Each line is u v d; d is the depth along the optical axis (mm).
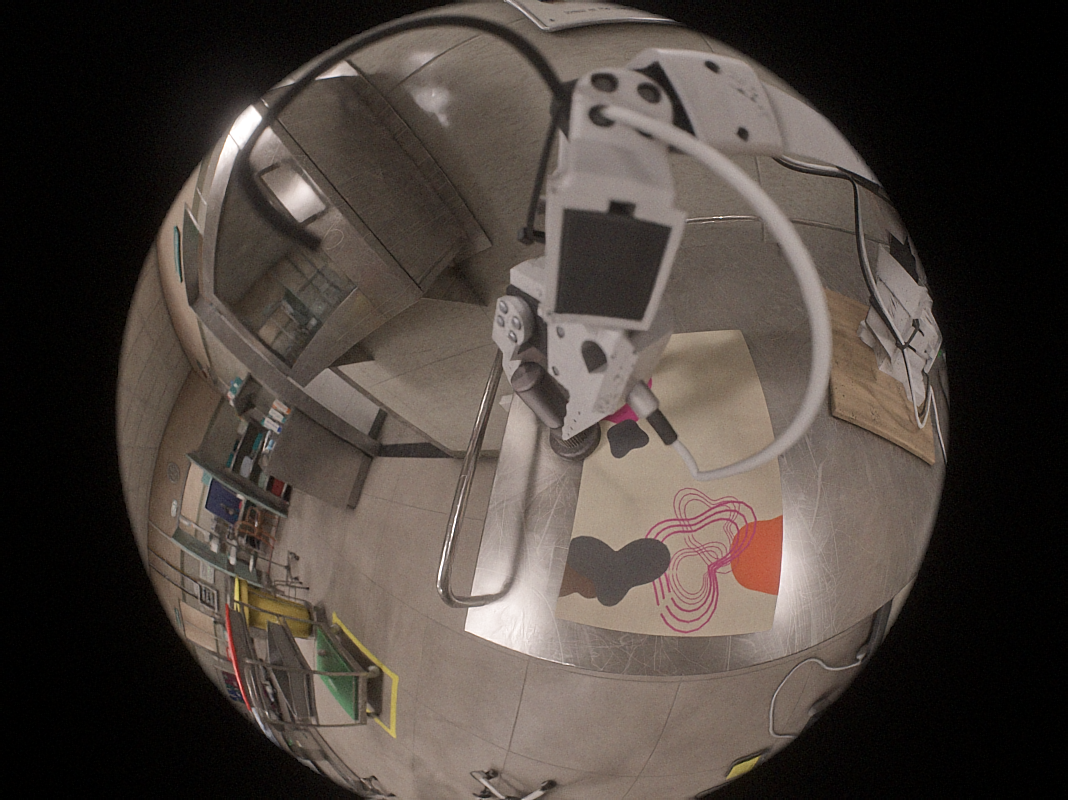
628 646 104
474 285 480
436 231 307
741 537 108
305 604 1196
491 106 171
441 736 489
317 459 1472
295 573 1750
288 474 1231
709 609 95
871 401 70
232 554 1049
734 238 274
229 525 2456
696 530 126
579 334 80
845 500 70
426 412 1019
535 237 83
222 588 1102
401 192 237
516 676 674
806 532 83
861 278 93
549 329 92
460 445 1279
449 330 603
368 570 1309
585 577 142
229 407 2135
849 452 80
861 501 59
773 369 145
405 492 1529
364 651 943
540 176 52
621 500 160
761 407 138
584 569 145
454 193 304
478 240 384
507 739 455
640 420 184
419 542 1261
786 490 105
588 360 87
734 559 104
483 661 757
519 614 144
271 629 548
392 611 1065
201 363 1108
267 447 1210
